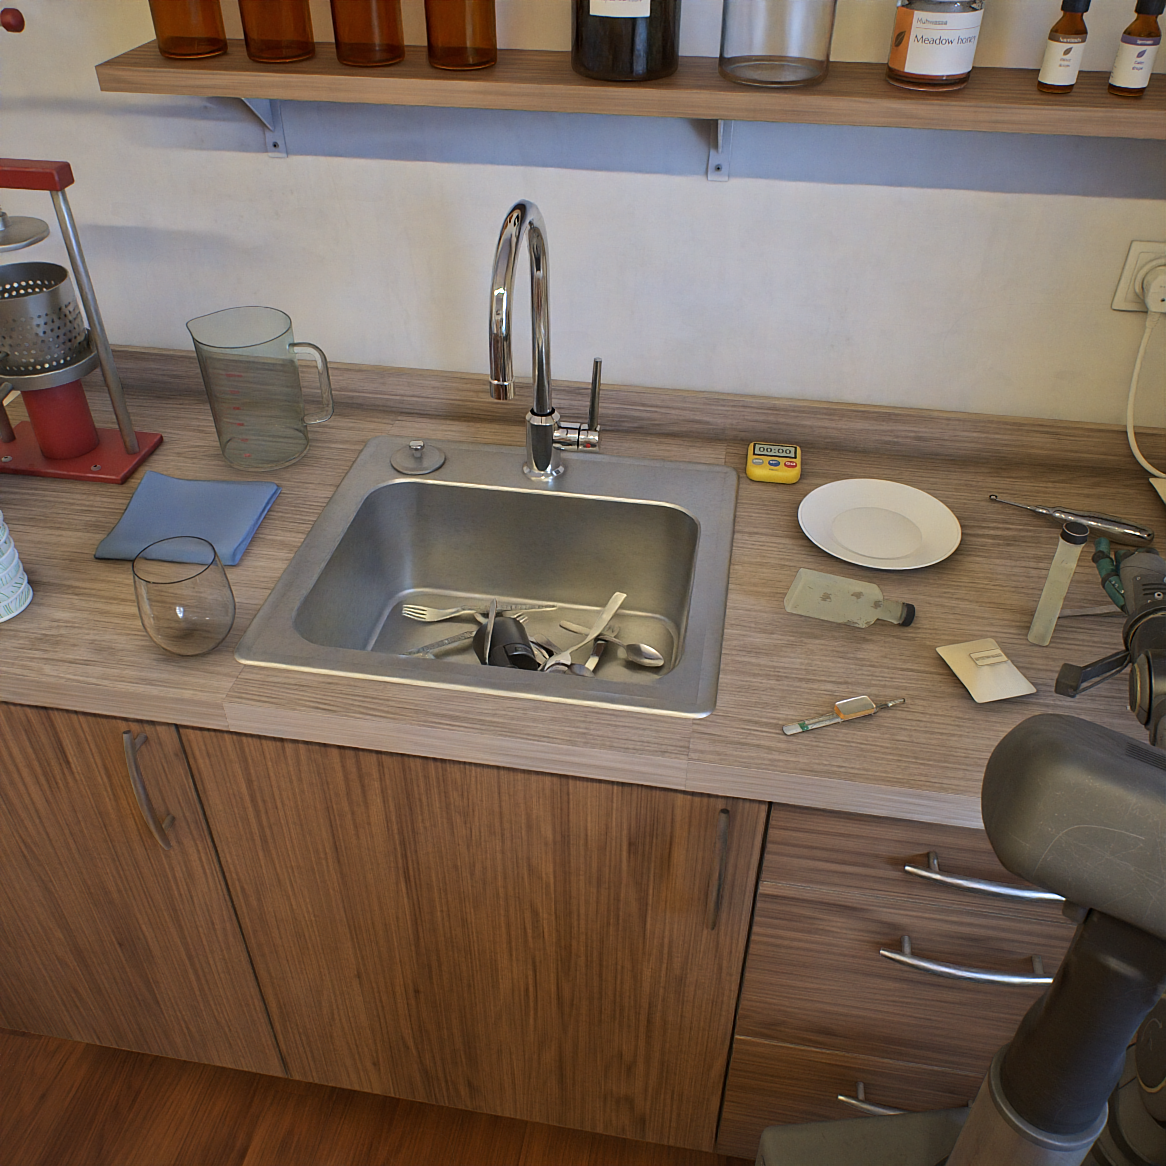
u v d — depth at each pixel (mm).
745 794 977
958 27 1005
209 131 1311
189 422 1447
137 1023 1515
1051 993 459
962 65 1030
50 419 1315
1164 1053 610
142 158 1346
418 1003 1353
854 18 1120
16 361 1294
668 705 1015
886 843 1030
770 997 1214
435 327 1417
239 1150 1556
